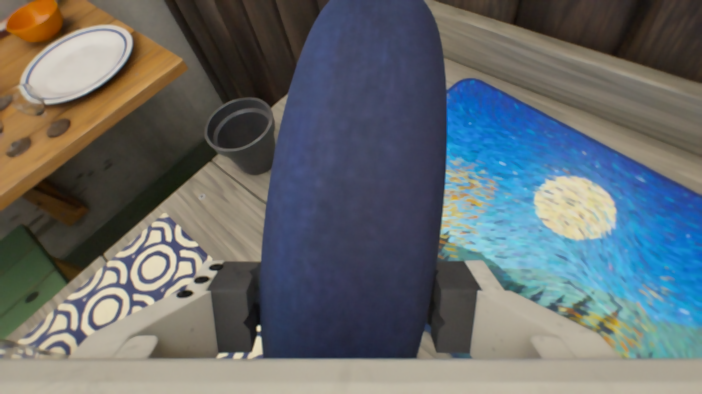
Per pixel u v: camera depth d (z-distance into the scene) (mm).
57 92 650
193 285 91
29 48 759
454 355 287
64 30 775
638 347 270
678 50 315
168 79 654
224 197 405
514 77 415
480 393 50
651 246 305
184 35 1100
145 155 1246
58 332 352
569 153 363
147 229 398
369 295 85
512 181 357
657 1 308
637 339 273
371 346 89
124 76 656
